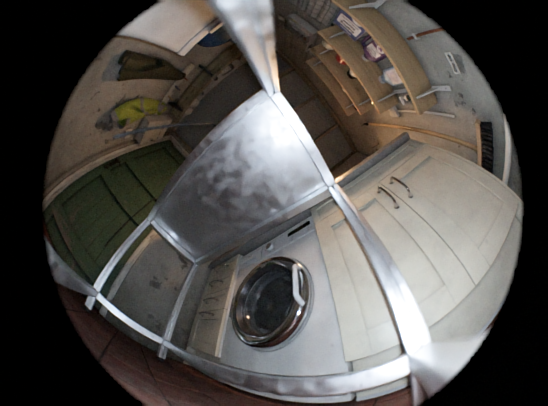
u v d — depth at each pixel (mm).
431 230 267
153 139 1142
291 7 334
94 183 460
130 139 849
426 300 173
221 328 535
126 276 487
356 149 2092
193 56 647
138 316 404
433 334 115
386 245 368
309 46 808
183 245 780
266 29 71
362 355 183
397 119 737
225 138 475
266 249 818
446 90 182
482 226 116
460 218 199
